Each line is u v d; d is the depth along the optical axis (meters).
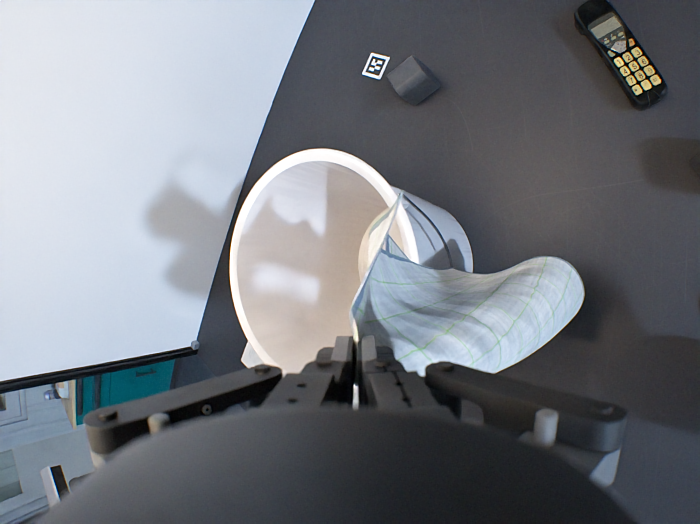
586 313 0.485
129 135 0.633
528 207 0.531
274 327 0.528
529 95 0.517
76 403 1.973
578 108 0.475
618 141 0.446
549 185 0.510
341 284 0.667
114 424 0.073
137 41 0.547
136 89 0.596
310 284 0.614
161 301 0.888
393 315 0.213
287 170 0.458
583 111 0.472
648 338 0.432
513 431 0.085
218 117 0.756
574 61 0.470
